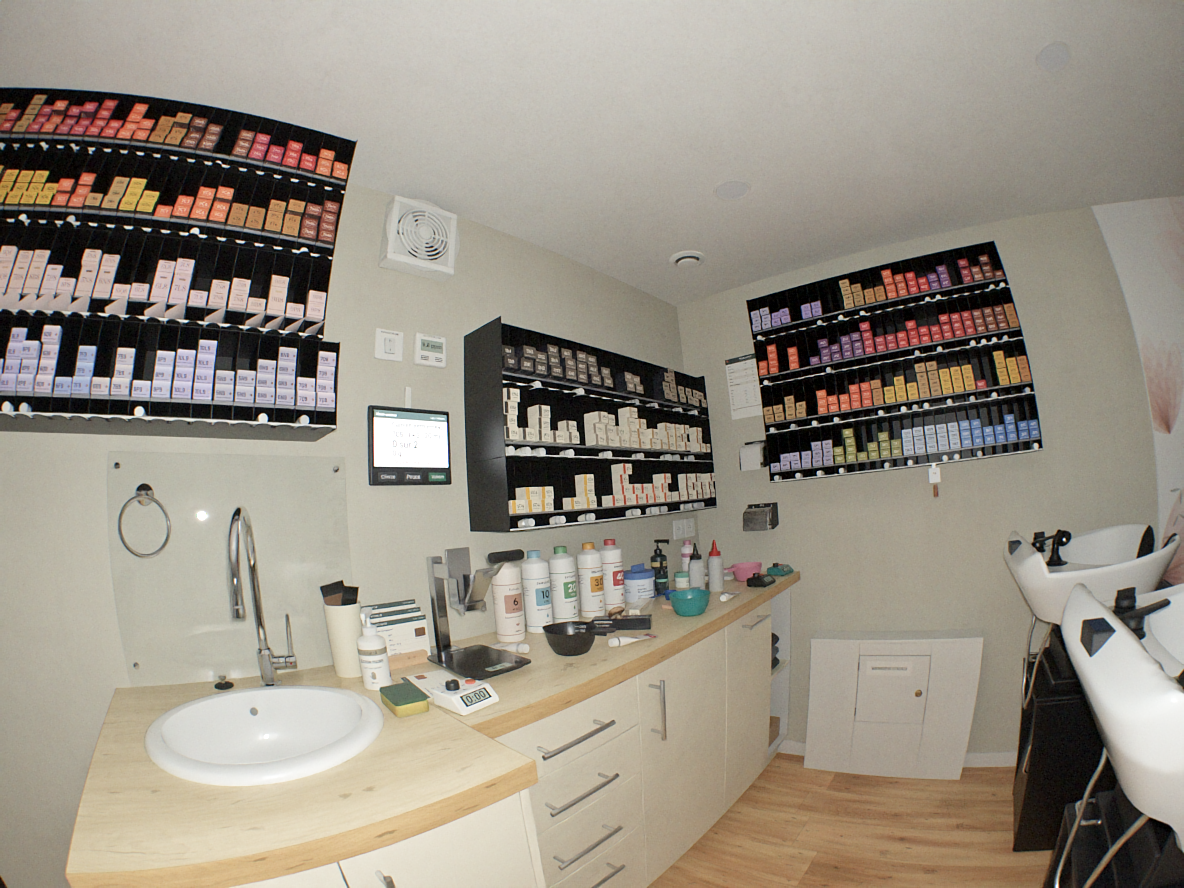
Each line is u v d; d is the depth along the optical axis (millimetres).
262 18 452
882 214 1354
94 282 476
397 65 708
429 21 607
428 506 1216
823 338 1741
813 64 739
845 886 861
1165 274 691
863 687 1518
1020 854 630
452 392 1310
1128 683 216
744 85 846
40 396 402
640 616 1279
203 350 675
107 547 586
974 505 1367
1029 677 886
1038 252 1117
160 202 588
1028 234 1135
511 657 1011
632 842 955
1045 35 371
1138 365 851
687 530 2113
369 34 599
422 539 1190
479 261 1421
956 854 789
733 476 2089
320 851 327
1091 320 990
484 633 1289
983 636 1289
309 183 826
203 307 671
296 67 618
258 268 822
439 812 448
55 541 486
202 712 565
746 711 1452
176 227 627
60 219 404
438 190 1214
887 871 857
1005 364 1165
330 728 720
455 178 1170
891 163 1059
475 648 1085
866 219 1404
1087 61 357
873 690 1487
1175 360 713
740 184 1271
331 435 1032
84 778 389
